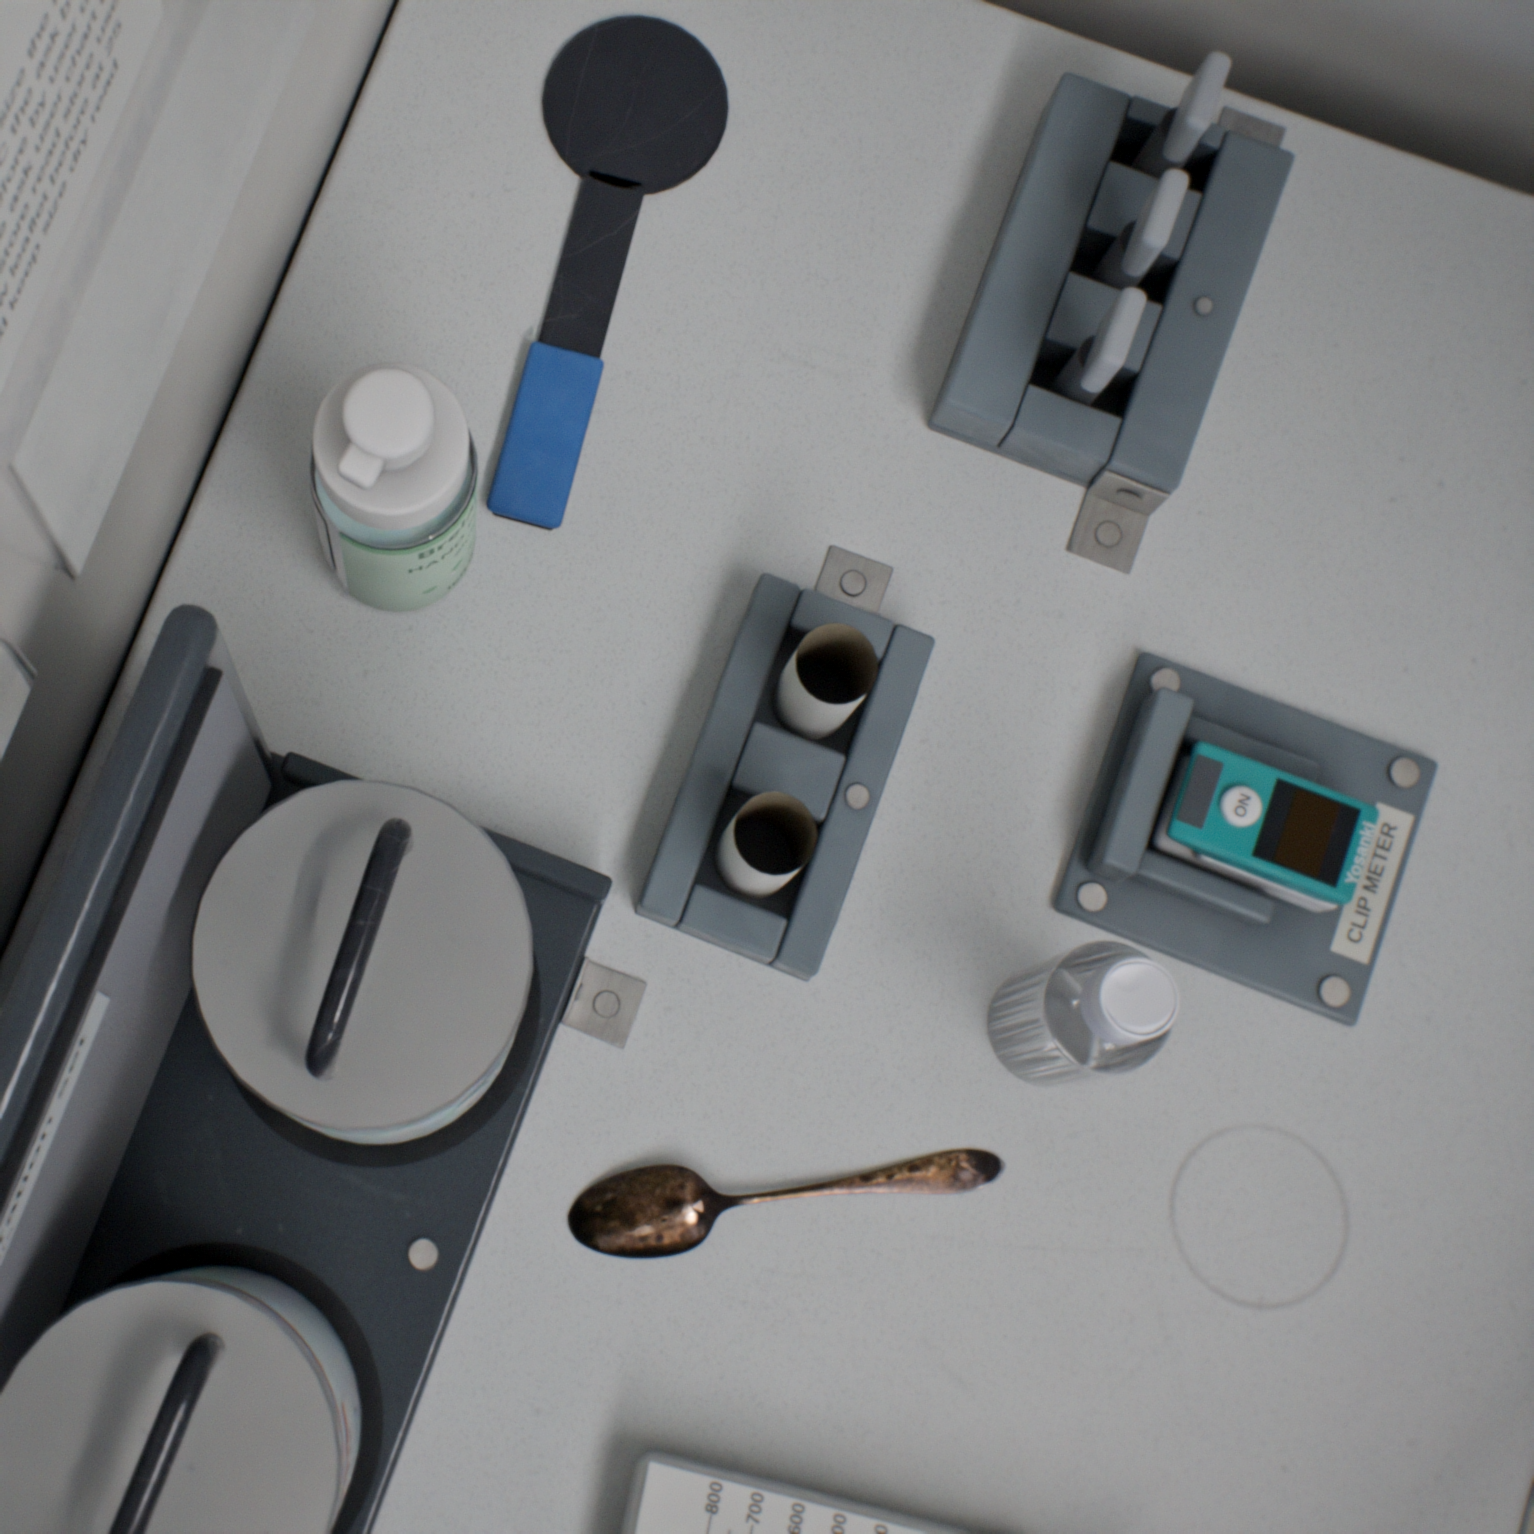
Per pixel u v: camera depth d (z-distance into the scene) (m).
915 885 0.925
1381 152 0.976
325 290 0.963
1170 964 0.921
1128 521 0.948
